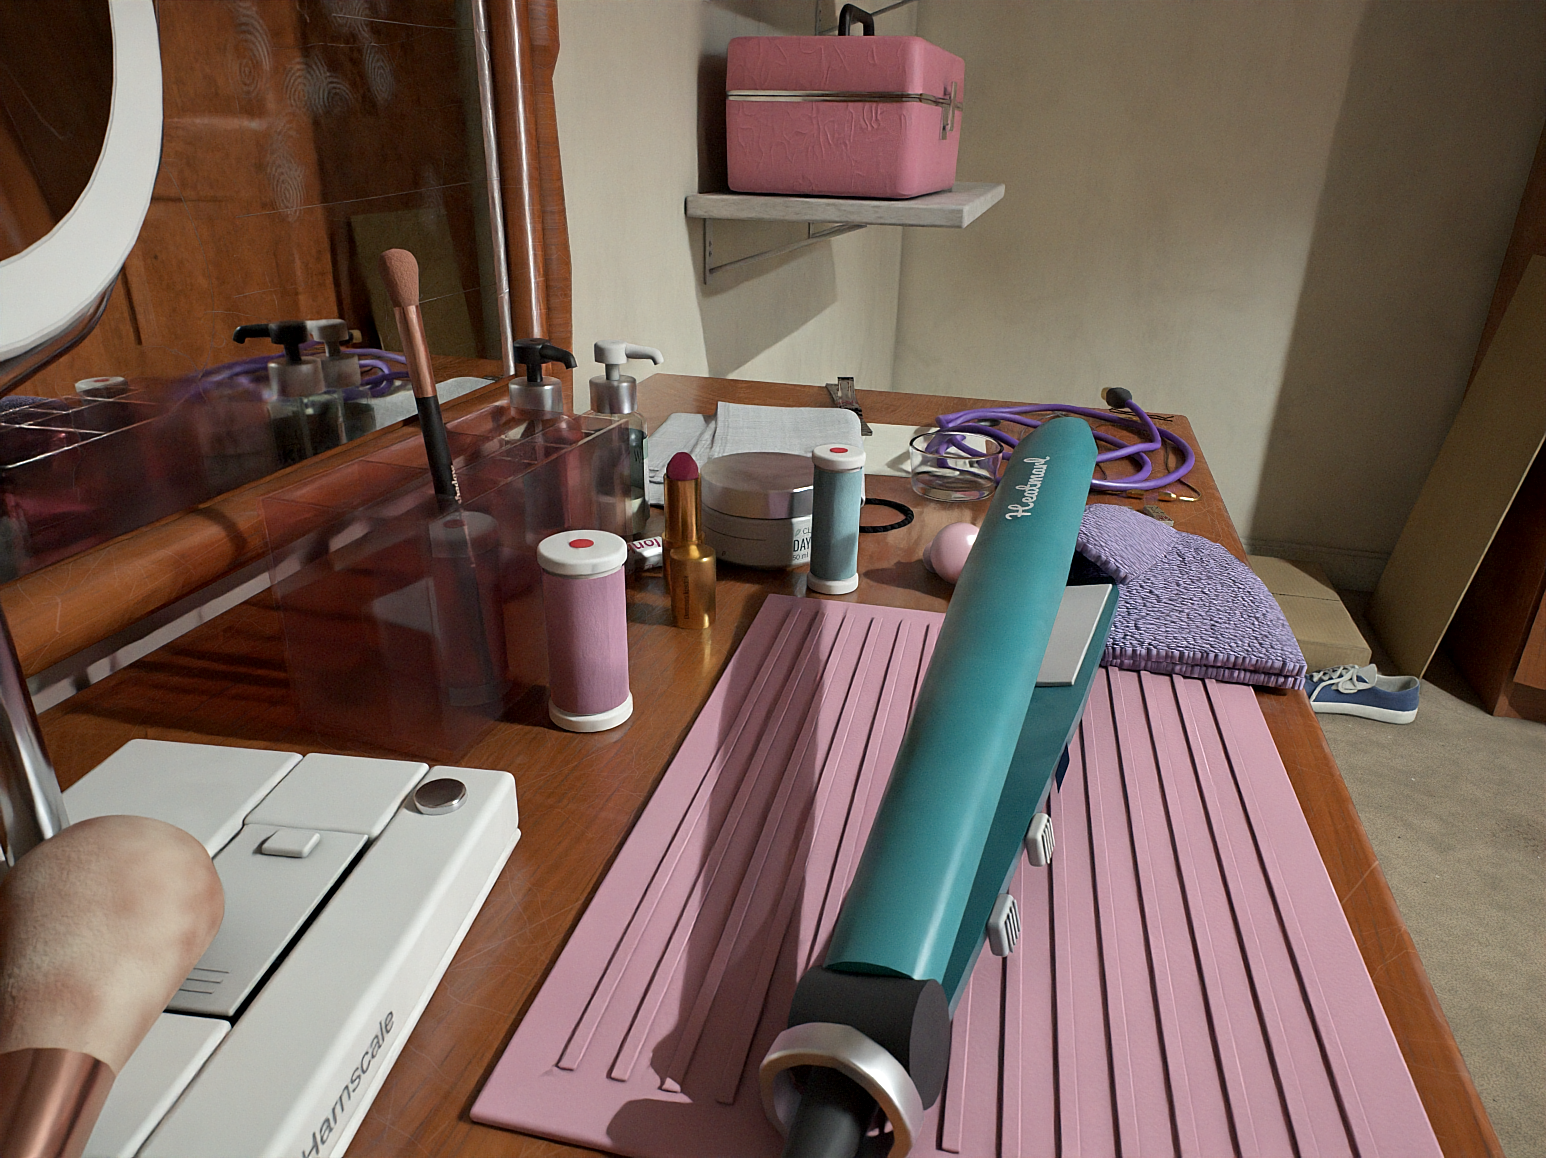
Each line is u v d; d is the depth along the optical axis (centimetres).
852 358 196.7
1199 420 239.1
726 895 28.0
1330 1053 23.4
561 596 34.0
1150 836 30.8
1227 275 226.0
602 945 26.2
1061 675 36.0
